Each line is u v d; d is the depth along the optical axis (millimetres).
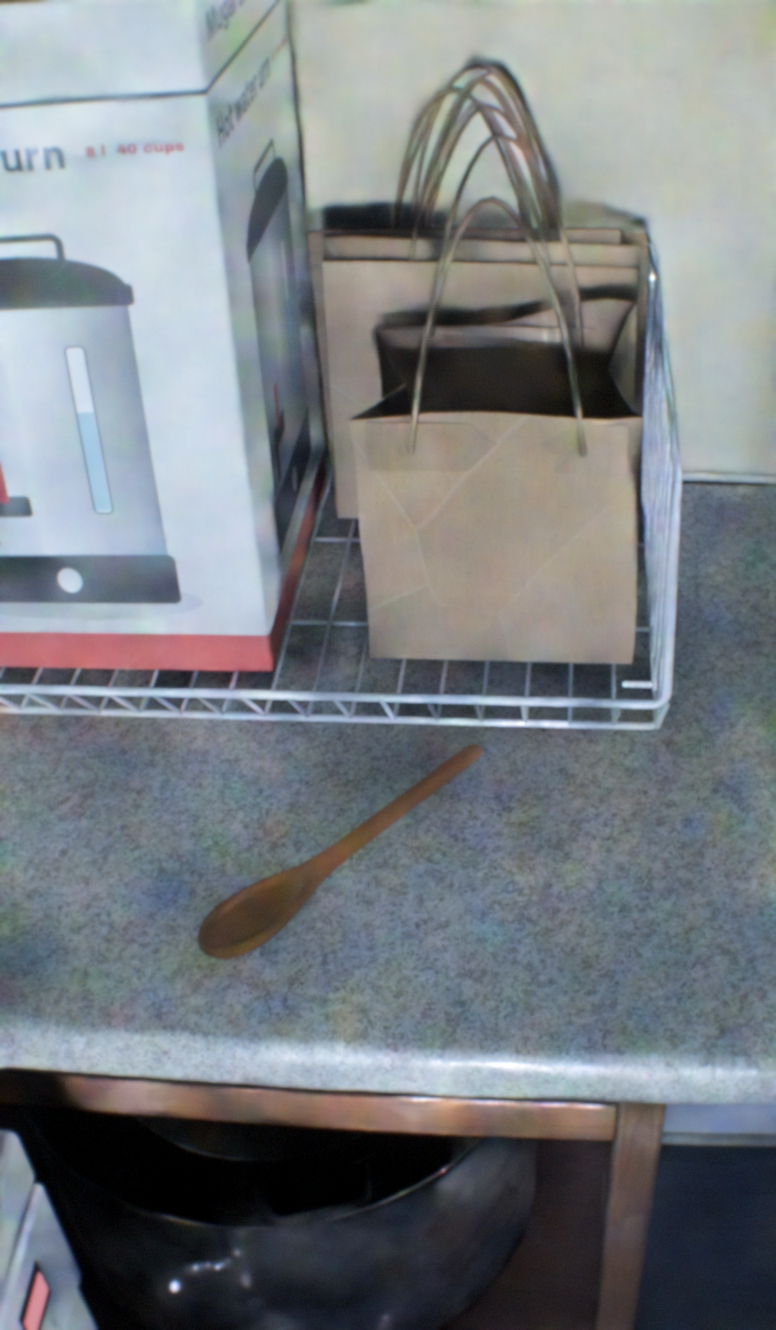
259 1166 1148
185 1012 772
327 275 978
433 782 888
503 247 959
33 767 928
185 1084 948
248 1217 1201
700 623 1014
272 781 909
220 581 922
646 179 1014
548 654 958
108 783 914
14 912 832
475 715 949
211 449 861
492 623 945
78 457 871
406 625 954
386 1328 1194
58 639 963
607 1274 1047
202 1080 777
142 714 941
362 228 1005
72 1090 965
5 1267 756
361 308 991
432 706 873
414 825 874
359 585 1066
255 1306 1137
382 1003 772
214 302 800
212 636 950
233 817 886
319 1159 1154
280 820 882
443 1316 1233
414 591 932
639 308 994
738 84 961
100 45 709
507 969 786
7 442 868
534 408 985
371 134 1011
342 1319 1161
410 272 970
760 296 1063
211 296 798
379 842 864
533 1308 1258
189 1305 1160
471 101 908
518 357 962
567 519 888
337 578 1074
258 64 839
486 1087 753
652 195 1021
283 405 963
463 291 975
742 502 1133
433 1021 761
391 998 774
